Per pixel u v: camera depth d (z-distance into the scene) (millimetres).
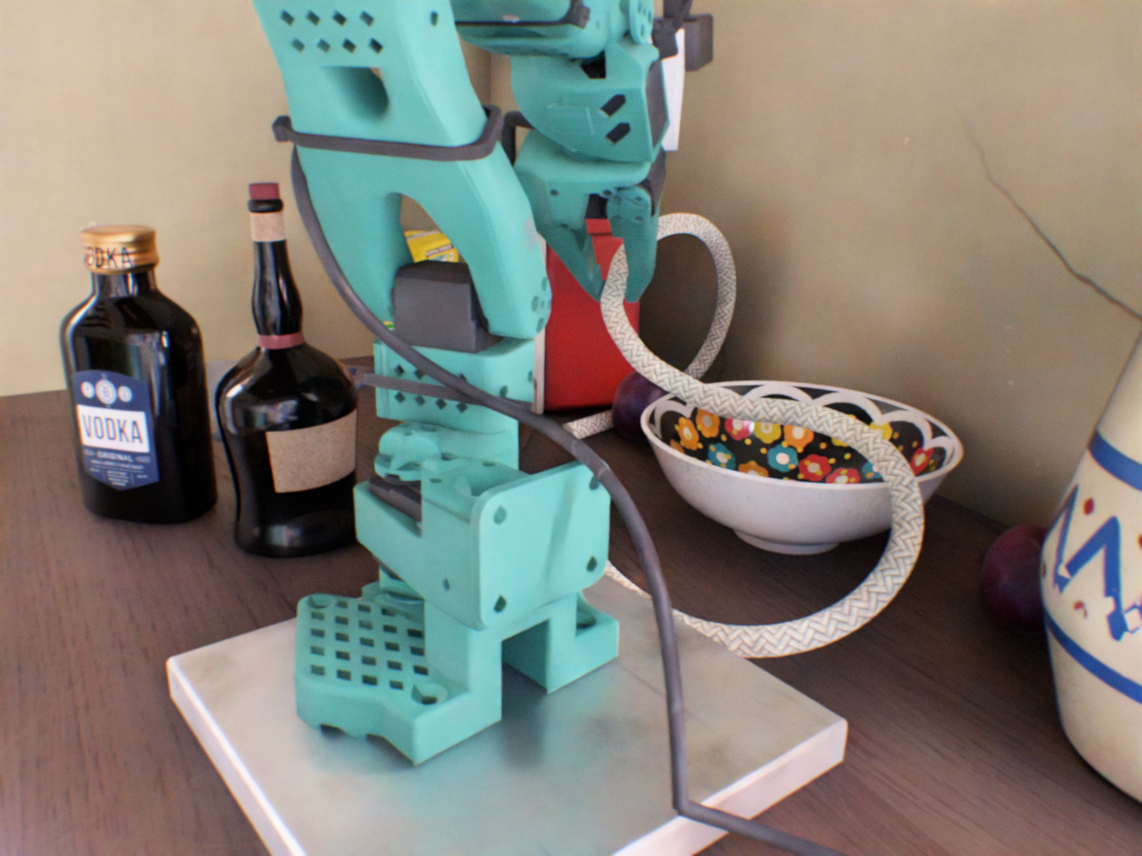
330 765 282
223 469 536
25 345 823
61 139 793
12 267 802
